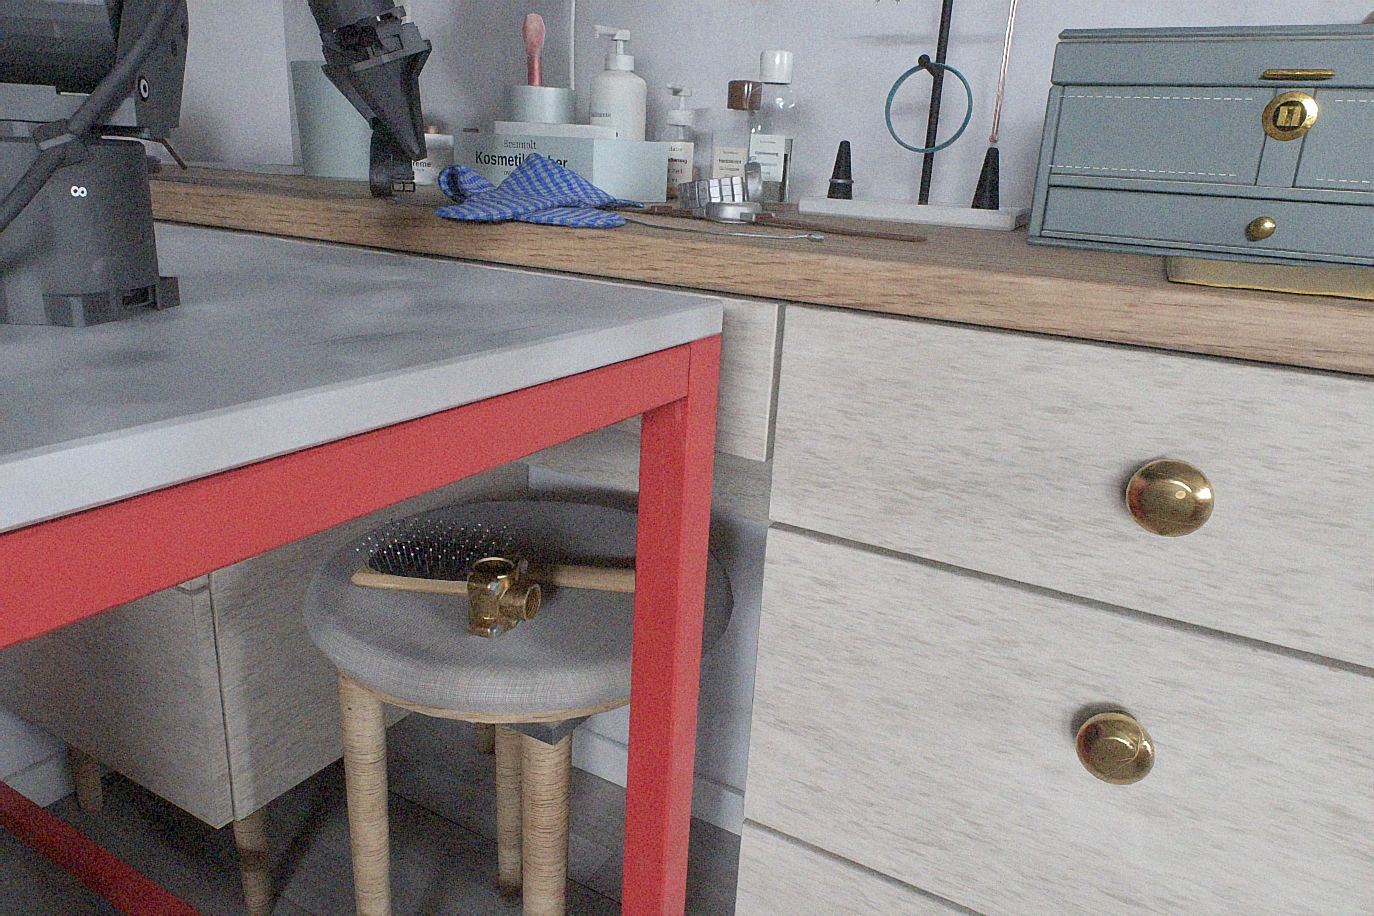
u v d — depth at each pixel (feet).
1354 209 1.652
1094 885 1.595
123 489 0.710
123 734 3.148
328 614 2.329
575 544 2.802
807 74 3.047
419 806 3.956
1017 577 1.536
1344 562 1.306
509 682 2.113
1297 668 1.365
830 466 1.653
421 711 2.201
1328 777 1.379
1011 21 2.474
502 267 1.911
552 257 1.819
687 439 1.467
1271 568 1.352
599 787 4.131
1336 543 1.305
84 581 0.703
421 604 2.397
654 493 1.521
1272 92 1.677
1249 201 1.733
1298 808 1.409
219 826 2.993
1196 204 1.777
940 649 1.632
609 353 1.230
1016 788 1.624
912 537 1.609
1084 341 1.430
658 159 2.738
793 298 1.599
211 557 0.790
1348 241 1.667
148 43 0.992
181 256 1.634
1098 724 1.436
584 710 2.221
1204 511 1.292
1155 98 1.774
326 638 2.275
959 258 1.596
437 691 2.118
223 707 2.927
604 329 1.211
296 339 1.037
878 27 2.906
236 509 0.802
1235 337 1.292
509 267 1.916
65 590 0.692
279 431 0.818
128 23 1.033
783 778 1.861
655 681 1.612
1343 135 1.637
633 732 1.665
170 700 2.946
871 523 1.640
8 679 3.482
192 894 3.441
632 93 2.978
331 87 2.960
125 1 1.038
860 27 2.932
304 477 0.856
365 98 2.202
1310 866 1.420
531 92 3.061
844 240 1.827
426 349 1.022
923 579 1.617
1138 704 1.489
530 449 1.134
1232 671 1.409
